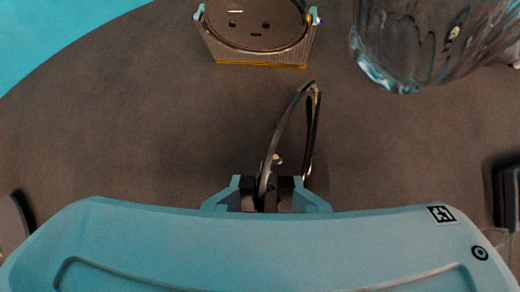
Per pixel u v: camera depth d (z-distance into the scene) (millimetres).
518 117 161
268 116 182
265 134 180
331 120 178
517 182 117
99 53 214
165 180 178
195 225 72
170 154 182
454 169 160
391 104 177
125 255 54
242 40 157
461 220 63
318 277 52
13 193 190
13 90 230
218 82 192
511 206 120
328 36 194
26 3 130
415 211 74
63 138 196
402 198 161
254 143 179
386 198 163
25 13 141
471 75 176
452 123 169
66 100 206
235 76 192
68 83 211
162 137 186
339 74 185
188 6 214
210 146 181
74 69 215
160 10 217
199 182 176
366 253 58
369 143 172
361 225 71
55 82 215
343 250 61
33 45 197
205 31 144
